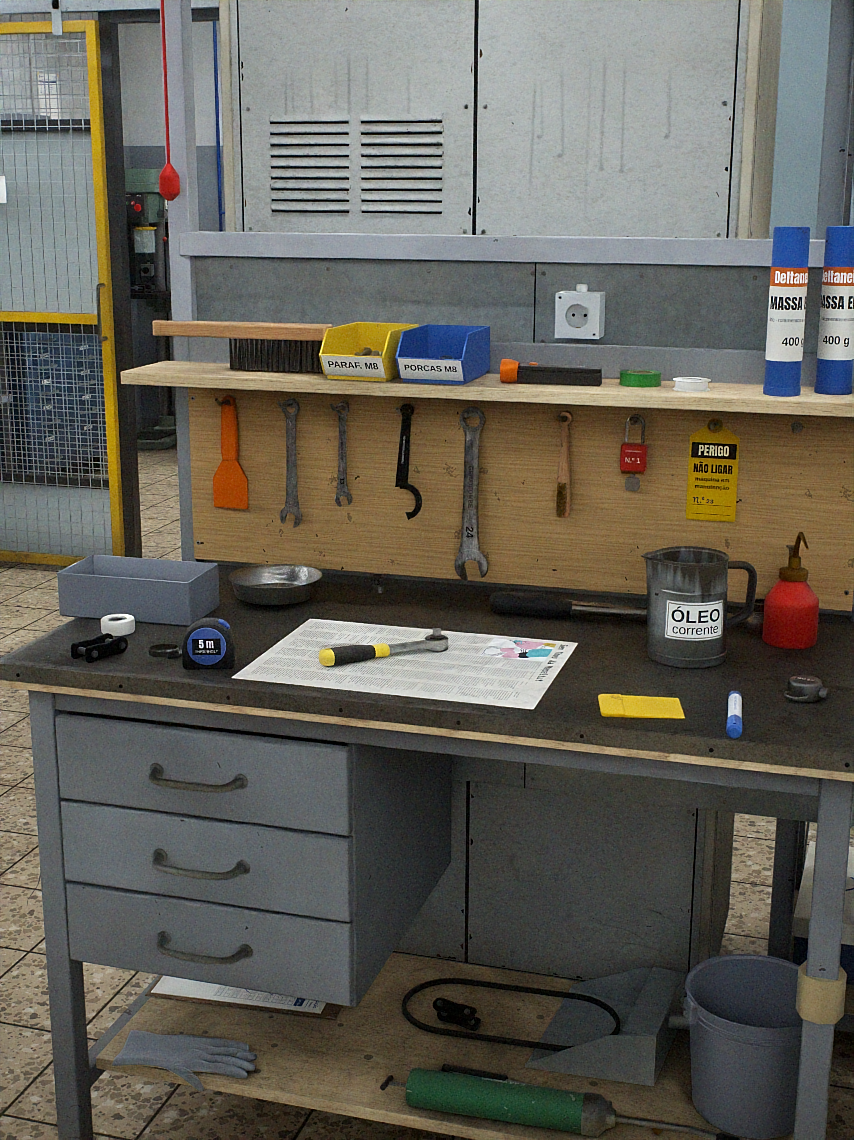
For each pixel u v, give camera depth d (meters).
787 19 4.736
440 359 2.209
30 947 3.078
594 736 1.857
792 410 2.084
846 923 2.688
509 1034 2.391
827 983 1.878
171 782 2.040
